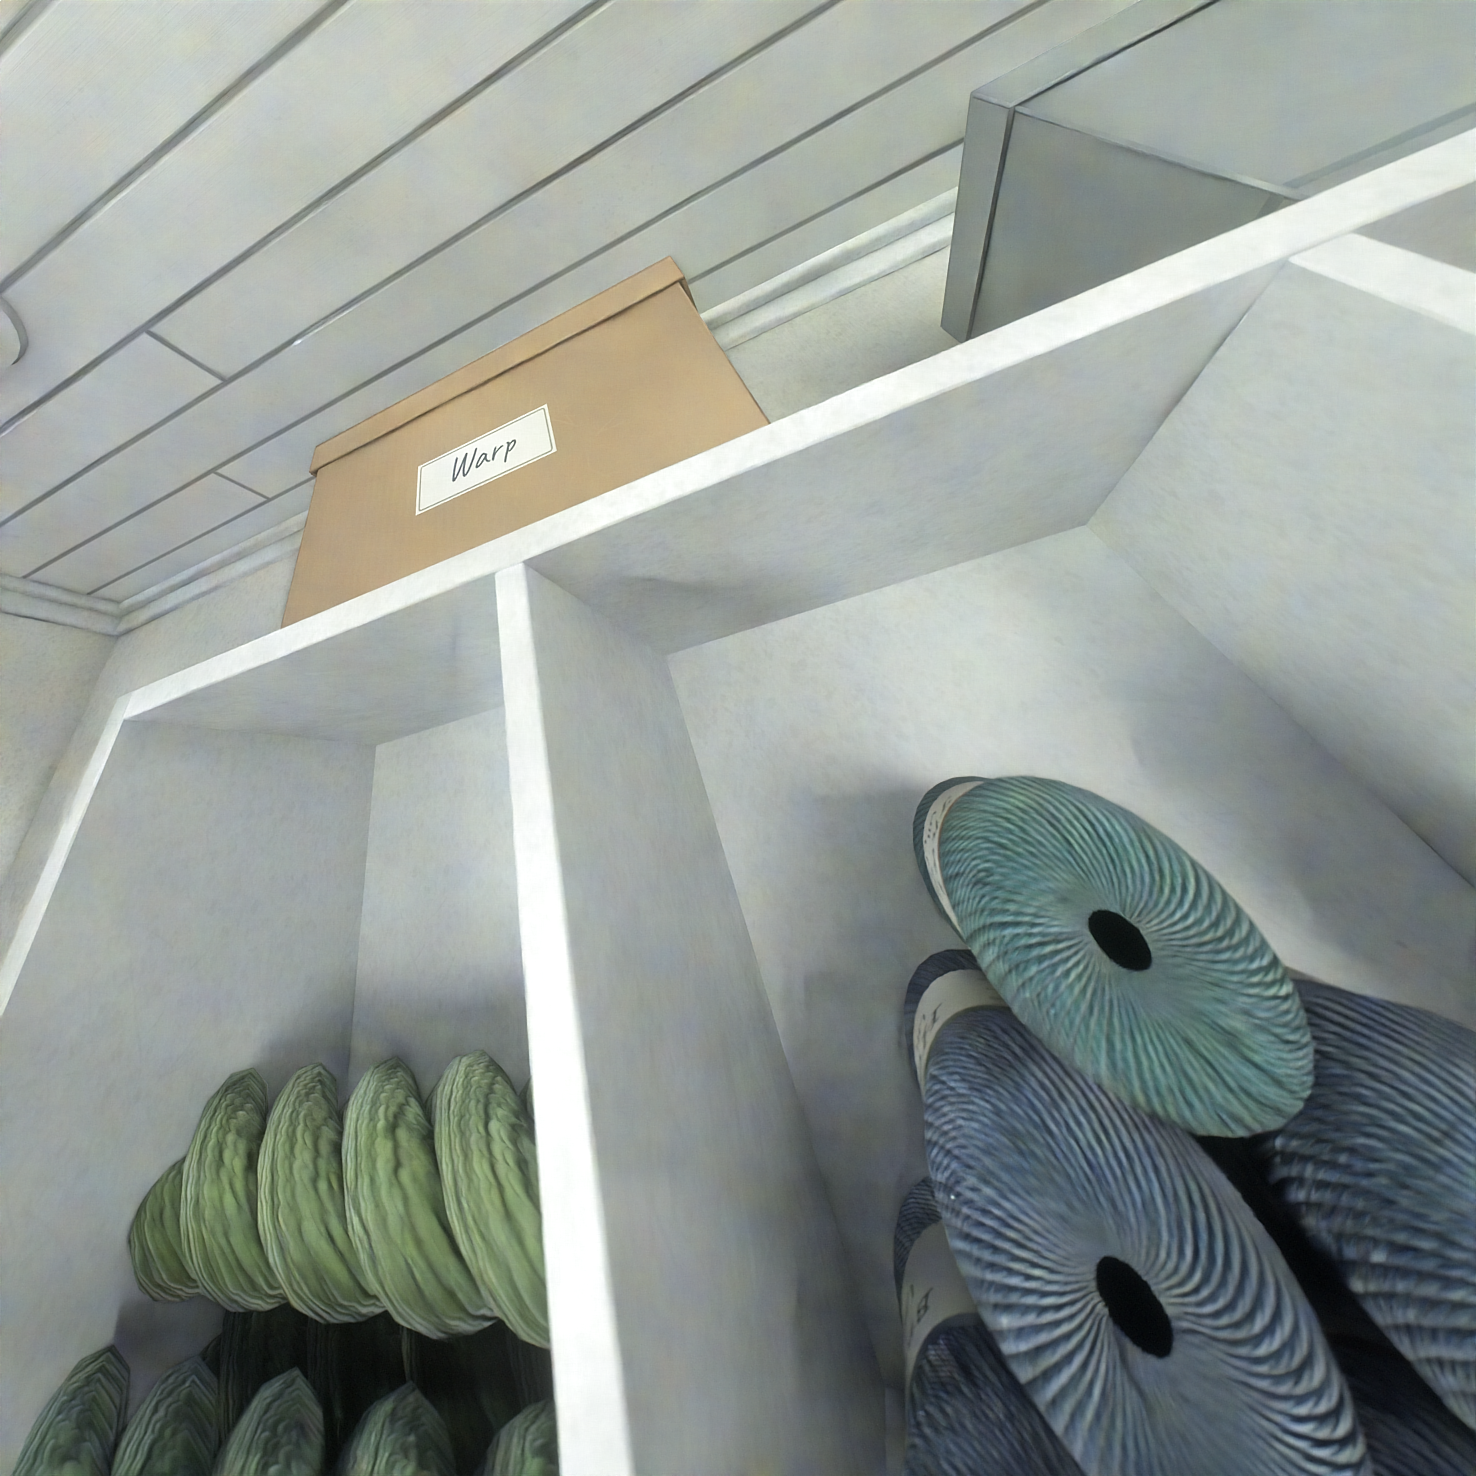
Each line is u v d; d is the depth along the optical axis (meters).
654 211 0.486
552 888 0.162
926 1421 0.120
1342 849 0.221
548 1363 0.179
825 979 0.270
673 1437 0.111
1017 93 0.275
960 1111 0.134
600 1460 0.102
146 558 0.790
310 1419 0.161
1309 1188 0.113
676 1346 0.122
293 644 0.285
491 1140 0.187
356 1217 0.190
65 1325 0.216
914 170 0.496
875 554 0.309
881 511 0.264
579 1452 0.104
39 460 0.604
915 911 0.269
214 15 0.335
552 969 0.150
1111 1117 0.122
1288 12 0.229
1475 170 0.152
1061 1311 0.110
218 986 0.308
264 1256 0.209
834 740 0.325
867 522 0.271
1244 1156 0.134
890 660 0.335
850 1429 0.169
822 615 0.369
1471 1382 0.093
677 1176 0.149
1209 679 0.266
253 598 0.752
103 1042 0.259
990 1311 0.117
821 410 0.211
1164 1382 0.104
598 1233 0.118
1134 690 0.276
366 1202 0.191
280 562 0.773
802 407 0.493
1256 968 0.120
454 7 0.350
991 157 0.302
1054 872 0.140
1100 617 0.299
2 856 0.663
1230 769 0.247
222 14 0.335
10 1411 0.198
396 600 0.266
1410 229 0.164
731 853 0.317
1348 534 0.186
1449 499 0.155
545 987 0.148
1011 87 0.280
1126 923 0.200
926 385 0.196
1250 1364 0.099
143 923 0.291
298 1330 0.219
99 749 0.316
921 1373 0.133
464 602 0.269
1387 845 0.217
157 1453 0.161
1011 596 0.324
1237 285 0.172
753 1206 0.176
